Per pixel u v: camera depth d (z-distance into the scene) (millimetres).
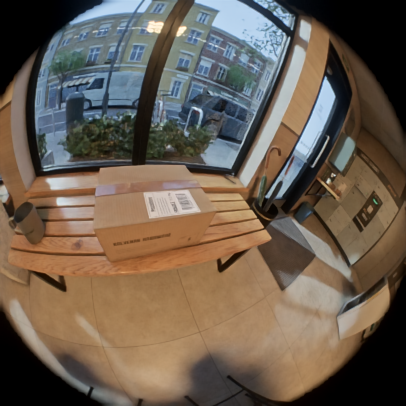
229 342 540
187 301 723
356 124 873
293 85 468
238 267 1007
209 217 442
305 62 306
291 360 338
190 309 686
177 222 383
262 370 327
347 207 1523
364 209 1128
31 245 249
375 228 824
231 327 628
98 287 597
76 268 312
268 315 712
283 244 1341
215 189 874
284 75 488
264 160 846
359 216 1242
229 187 912
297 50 280
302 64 327
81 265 329
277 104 626
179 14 159
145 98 490
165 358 399
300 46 235
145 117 561
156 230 368
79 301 470
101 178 385
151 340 472
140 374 260
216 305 740
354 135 1087
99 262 367
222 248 570
